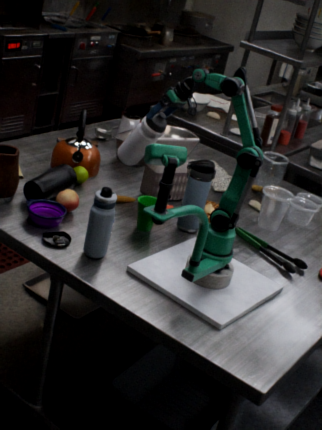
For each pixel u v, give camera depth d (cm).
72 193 216.1
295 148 328.8
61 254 195.1
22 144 266.0
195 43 602.0
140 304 180.4
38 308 273.5
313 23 281.9
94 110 529.1
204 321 179.7
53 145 272.3
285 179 313.5
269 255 221.8
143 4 635.9
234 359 167.0
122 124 293.8
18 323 261.5
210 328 177.2
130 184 253.0
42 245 197.4
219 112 357.8
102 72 516.1
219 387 250.1
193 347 167.9
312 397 259.5
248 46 299.6
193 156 296.9
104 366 249.5
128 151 193.8
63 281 189.5
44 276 294.0
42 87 485.5
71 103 502.0
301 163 309.3
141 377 234.7
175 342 169.9
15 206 216.2
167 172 153.9
